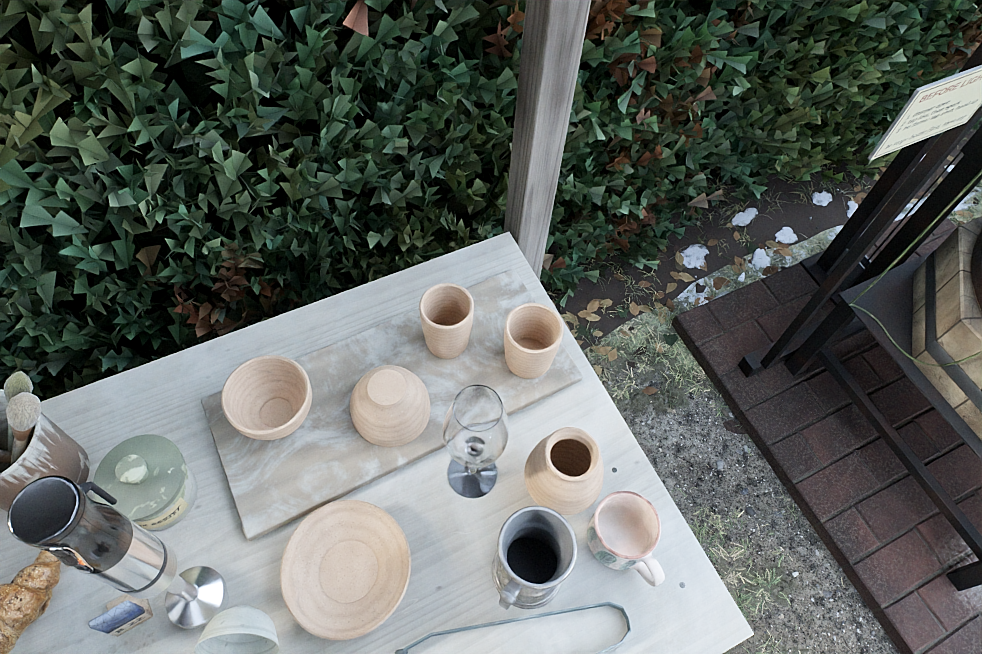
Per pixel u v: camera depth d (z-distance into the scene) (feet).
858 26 4.986
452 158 4.319
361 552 2.984
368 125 3.726
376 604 2.841
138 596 2.318
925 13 5.482
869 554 5.421
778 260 7.089
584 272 6.423
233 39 3.029
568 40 2.906
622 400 6.184
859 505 5.611
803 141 6.090
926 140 5.316
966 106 3.402
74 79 2.998
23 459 2.660
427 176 4.513
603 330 6.553
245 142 4.189
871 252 6.991
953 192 5.244
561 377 3.440
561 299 6.553
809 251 7.168
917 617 5.180
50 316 3.741
